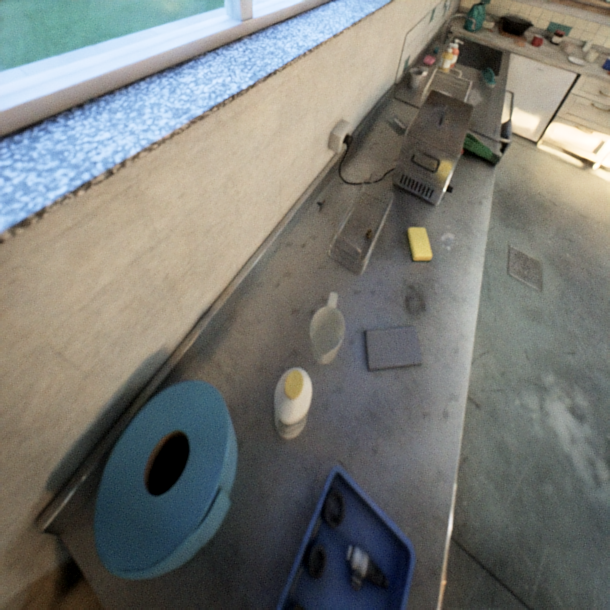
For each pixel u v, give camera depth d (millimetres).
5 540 422
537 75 2646
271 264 882
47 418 414
